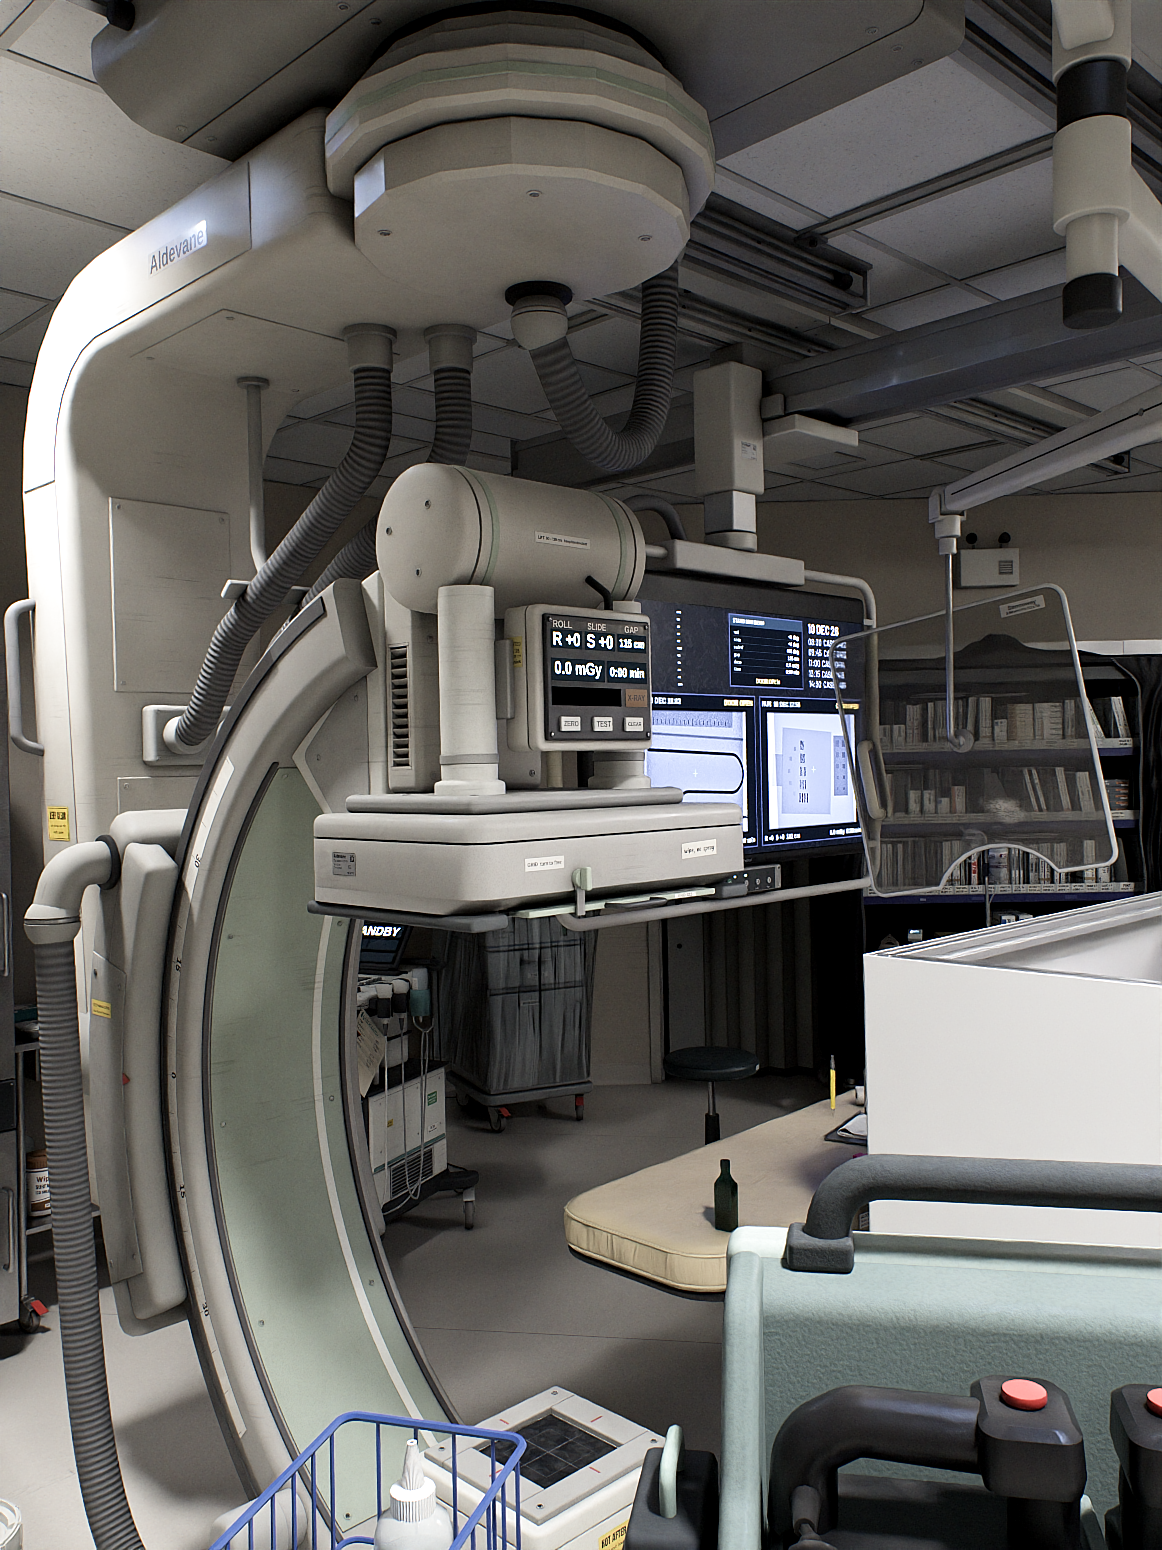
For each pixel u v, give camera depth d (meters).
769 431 3.812
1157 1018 1.742
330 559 6.209
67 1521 2.943
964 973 1.937
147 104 2.164
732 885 2.165
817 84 2.114
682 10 1.900
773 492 6.480
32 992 4.497
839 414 3.878
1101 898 5.948
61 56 2.445
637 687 2.064
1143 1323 0.623
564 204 1.953
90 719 2.841
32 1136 4.495
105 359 2.681
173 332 2.524
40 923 2.502
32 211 3.105
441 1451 2.117
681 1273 2.162
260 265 2.224
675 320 2.550
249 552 3.118
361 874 1.945
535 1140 5.754
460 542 1.925
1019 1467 0.553
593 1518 1.978
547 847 1.852
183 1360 3.708
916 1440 0.574
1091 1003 1.804
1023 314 3.282
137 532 2.915
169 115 2.178
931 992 1.977
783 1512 0.586
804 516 6.703
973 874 5.981
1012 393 4.588
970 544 6.699
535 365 2.331
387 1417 0.909
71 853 2.555
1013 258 3.517
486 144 1.847
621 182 1.898
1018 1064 1.881
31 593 2.948
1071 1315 0.630
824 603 4.106
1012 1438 0.555
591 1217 2.325
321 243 2.115
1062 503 6.694
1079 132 1.675
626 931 6.728
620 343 4.130
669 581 3.568
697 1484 0.647
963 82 2.599
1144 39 2.352
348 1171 2.776
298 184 2.113
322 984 2.763
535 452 4.577
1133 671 5.914
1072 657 3.101
